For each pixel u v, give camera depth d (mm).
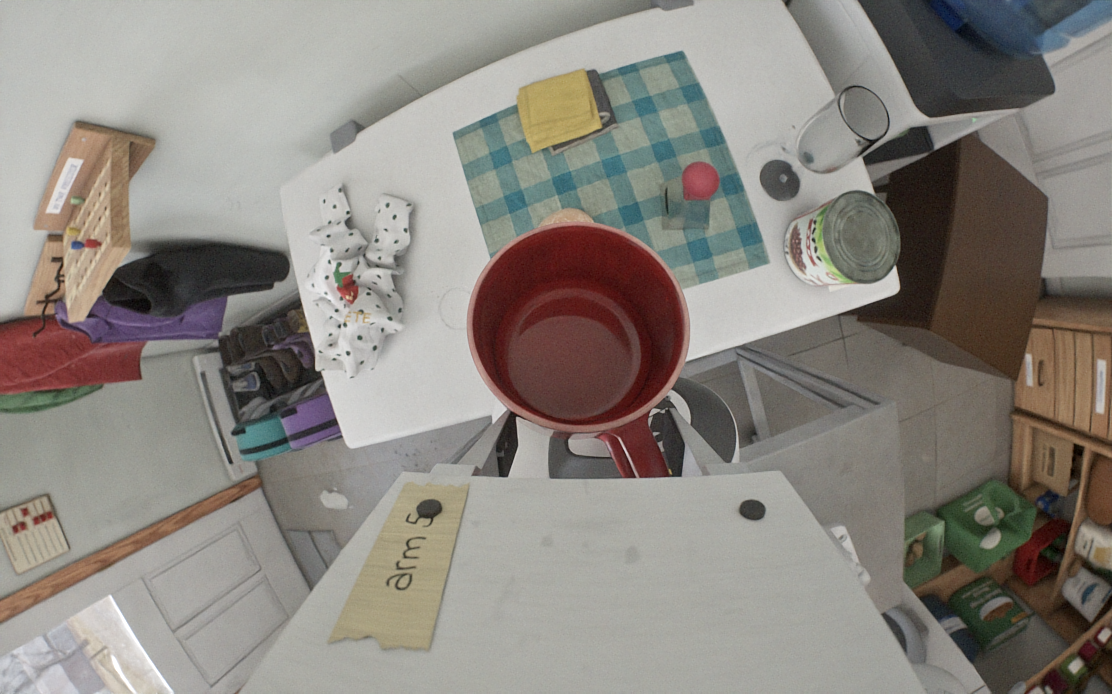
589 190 488
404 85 584
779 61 405
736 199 450
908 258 766
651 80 449
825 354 1192
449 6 432
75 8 126
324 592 59
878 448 414
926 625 704
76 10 129
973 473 1066
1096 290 584
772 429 1265
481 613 58
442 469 117
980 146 535
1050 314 742
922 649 620
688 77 437
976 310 603
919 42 258
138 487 1153
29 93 155
